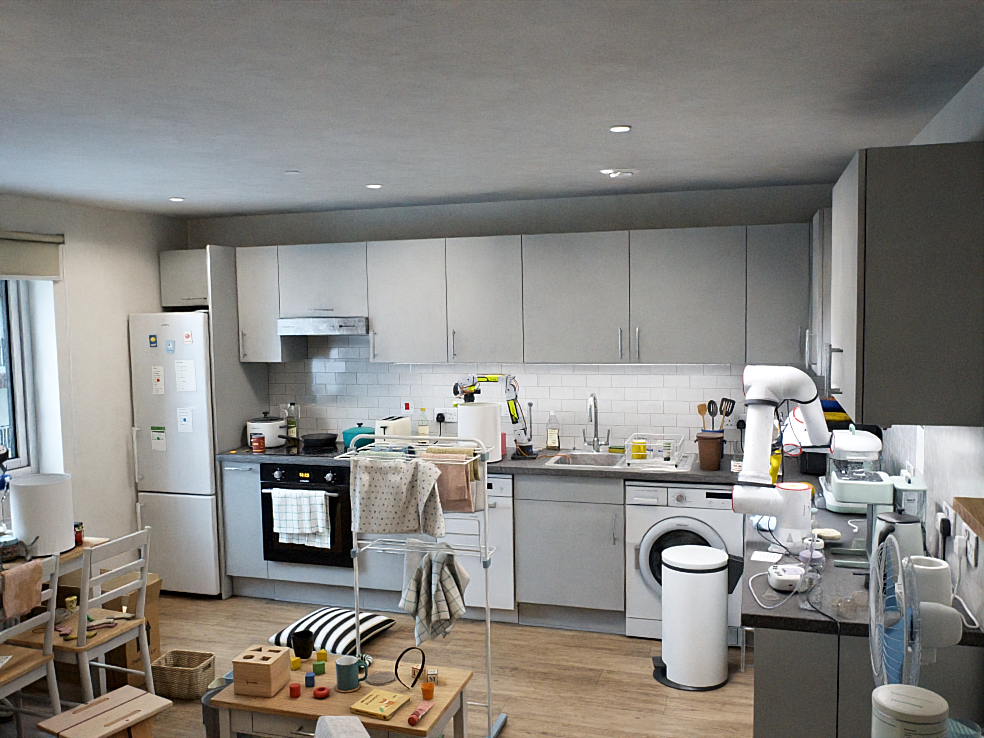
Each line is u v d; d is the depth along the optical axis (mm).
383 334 5053
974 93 2363
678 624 3905
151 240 5447
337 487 4897
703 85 2434
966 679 2213
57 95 2400
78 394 4866
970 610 2335
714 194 4745
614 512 4467
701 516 4341
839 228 2704
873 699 1569
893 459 3693
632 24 1886
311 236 5513
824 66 2251
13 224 4428
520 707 3761
